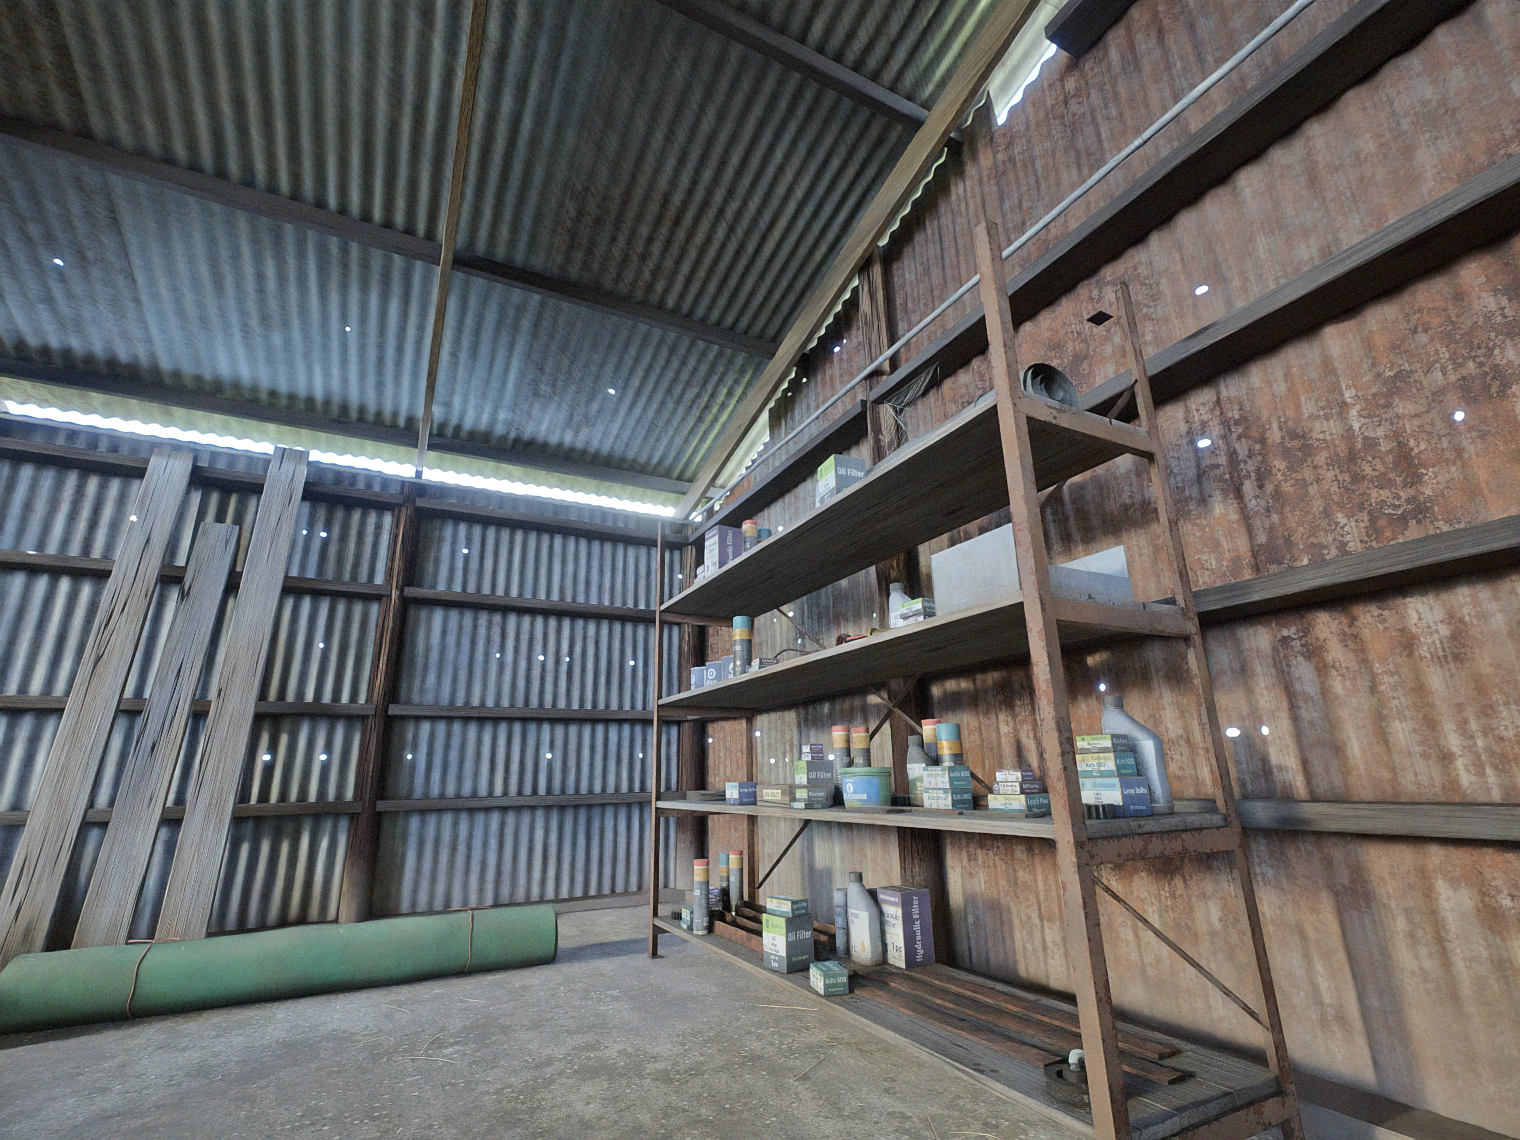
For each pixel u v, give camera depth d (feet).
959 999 5.221
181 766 10.213
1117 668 6.197
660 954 8.766
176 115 7.691
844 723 9.788
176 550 10.938
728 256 10.178
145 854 8.599
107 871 8.373
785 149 8.914
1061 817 3.690
